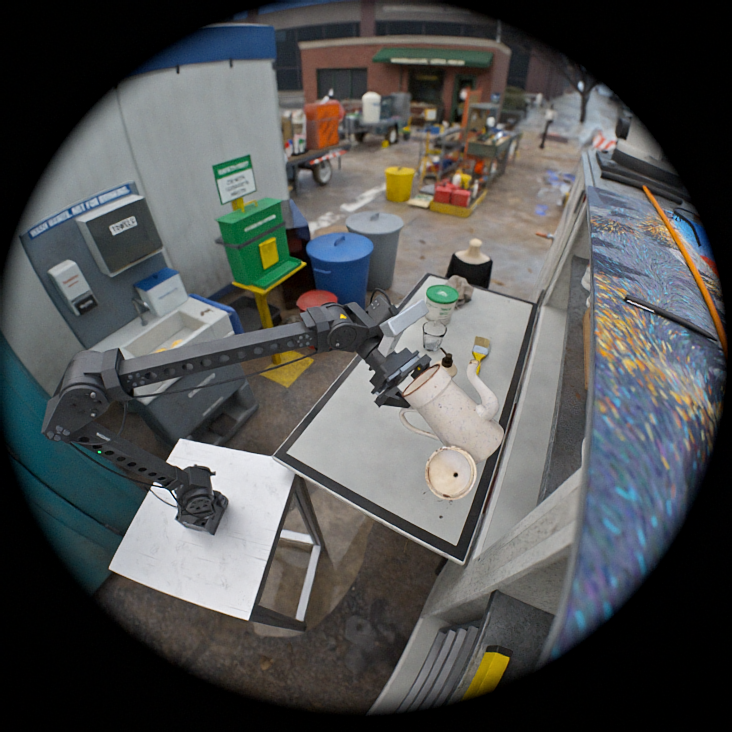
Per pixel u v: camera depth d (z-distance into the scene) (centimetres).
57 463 99.9
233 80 223.1
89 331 138.9
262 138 272.9
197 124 216.0
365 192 573.3
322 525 166.4
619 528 19.8
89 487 114.8
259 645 125.2
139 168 193.8
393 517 72.7
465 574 64.8
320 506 173.9
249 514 80.7
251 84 238.7
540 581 41.3
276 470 89.9
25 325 163.9
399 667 84.9
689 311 39.3
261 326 265.6
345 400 97.6
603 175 94.8
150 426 183.1
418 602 139.5
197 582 68.1
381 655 123.4
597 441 25.1
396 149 881.3
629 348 33.5
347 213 494.0
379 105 800.6
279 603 138.8
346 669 119.2
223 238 161.9
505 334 120.4
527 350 114.2
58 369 192.1
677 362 31.8
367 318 56.8
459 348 114.6
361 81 1299.2
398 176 501.9
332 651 124.7
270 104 263.9
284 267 192.4
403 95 881.5
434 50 1065.3
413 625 132.4
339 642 127.5
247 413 212.2
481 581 50.3
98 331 143.0
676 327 36.5
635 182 90.4
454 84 1139.4
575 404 65.2
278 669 118.1
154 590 138.5
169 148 206.5
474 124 556.1
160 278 154.7
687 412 26.7
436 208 497.9
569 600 17.0
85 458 109.7
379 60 1123.2
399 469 81.4
